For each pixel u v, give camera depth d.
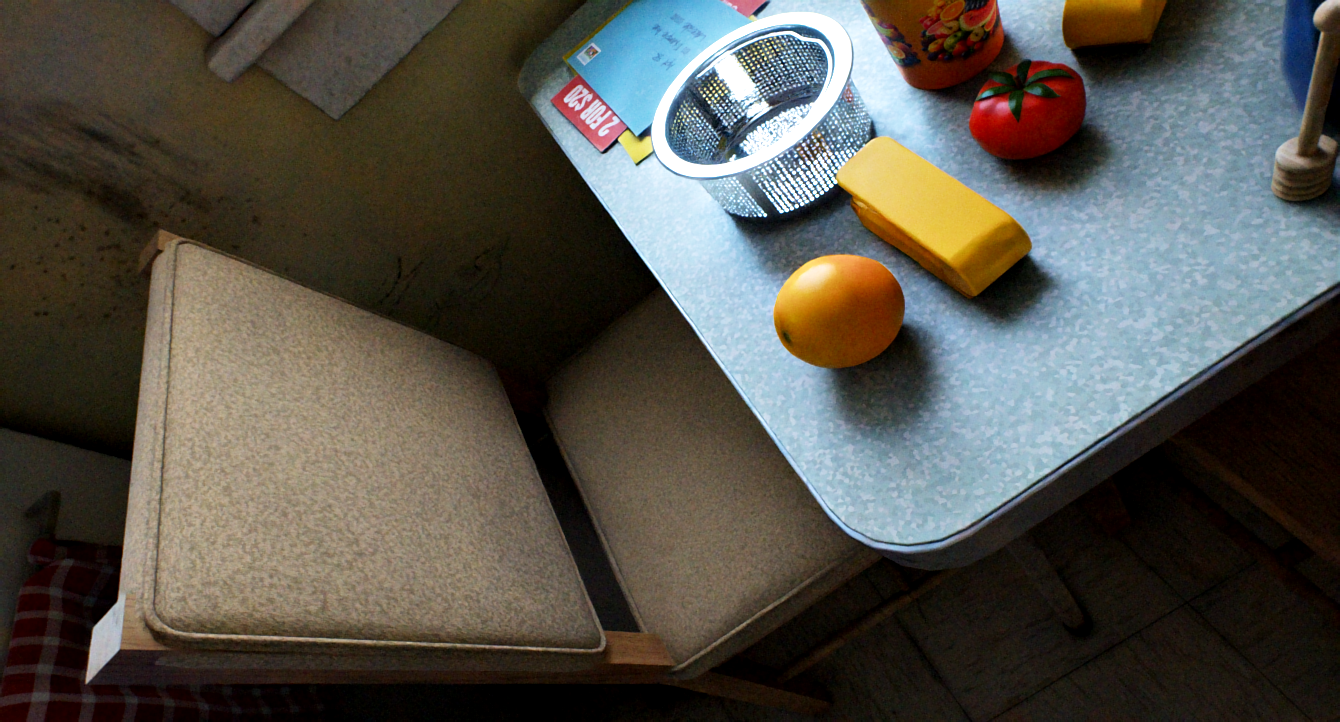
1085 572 0.957
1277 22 0.373
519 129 0.893
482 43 0.806
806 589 0.656
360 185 0.864
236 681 0.422
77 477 0.890
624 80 0.653
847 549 0.651
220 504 0.451
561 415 0.902
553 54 0.760
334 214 0.876
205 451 0.476
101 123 0.719
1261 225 0.335
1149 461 0.793
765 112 0.546
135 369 0.915
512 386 0.893
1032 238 0.390
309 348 0.639
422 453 0.635
